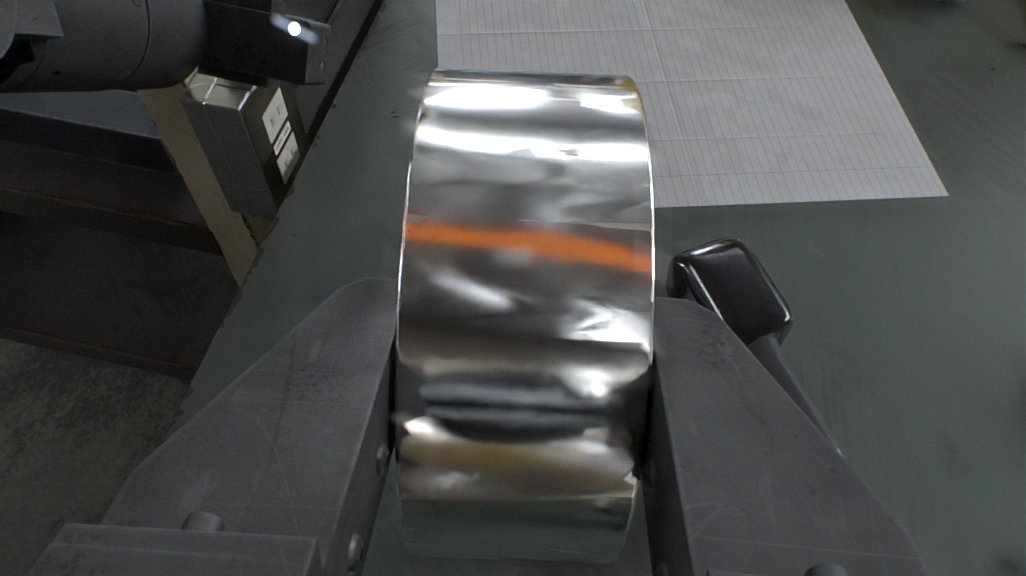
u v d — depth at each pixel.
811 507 0.110
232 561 0.091
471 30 0.686
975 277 0.547
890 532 0.107
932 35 0.704
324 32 0.307
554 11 0.706
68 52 0.238
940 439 0.474
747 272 0.460
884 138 0.624
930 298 0.535
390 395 0.140
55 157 0.718
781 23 0.707
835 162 0.607
